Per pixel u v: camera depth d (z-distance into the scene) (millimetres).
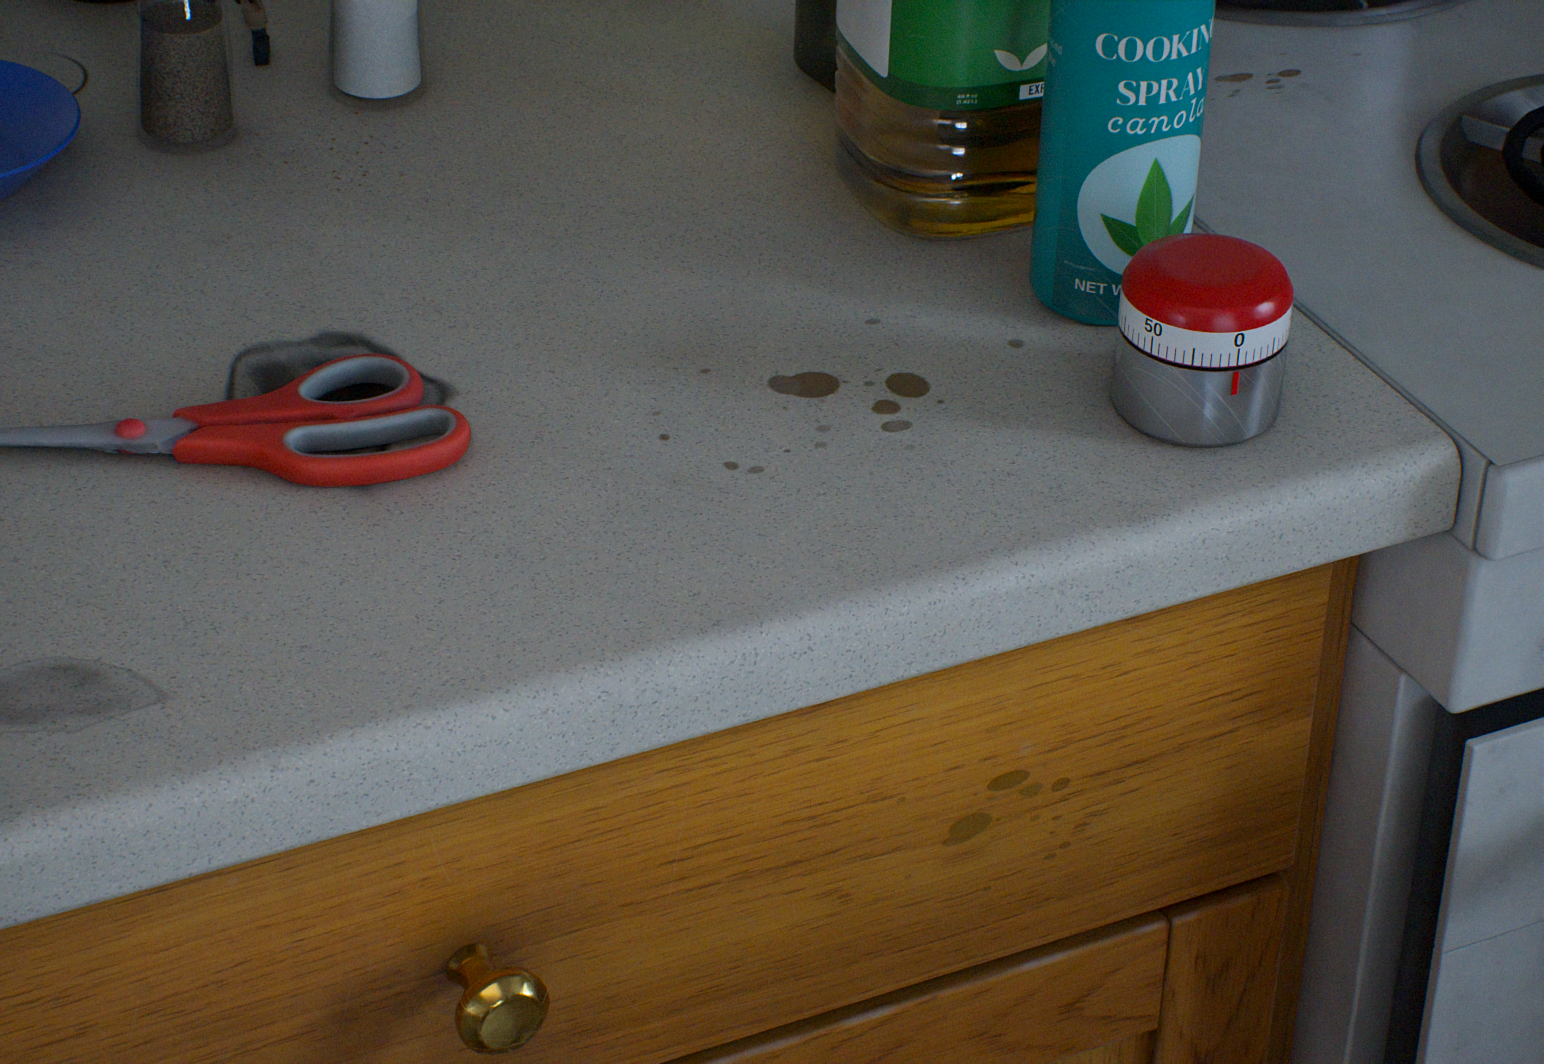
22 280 1558
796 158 1663
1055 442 1488
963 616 1418
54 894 1292
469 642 1369
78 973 1359
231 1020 1401
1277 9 1851
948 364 1531
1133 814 1564
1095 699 1522
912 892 1529
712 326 1548
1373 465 1486
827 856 1498
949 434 1490
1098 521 1445
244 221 1603
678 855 1462
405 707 1337
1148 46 1491
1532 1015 1647
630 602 1392
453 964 1434
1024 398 1513
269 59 1719
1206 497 1461
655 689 1368
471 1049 1419
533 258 1587
